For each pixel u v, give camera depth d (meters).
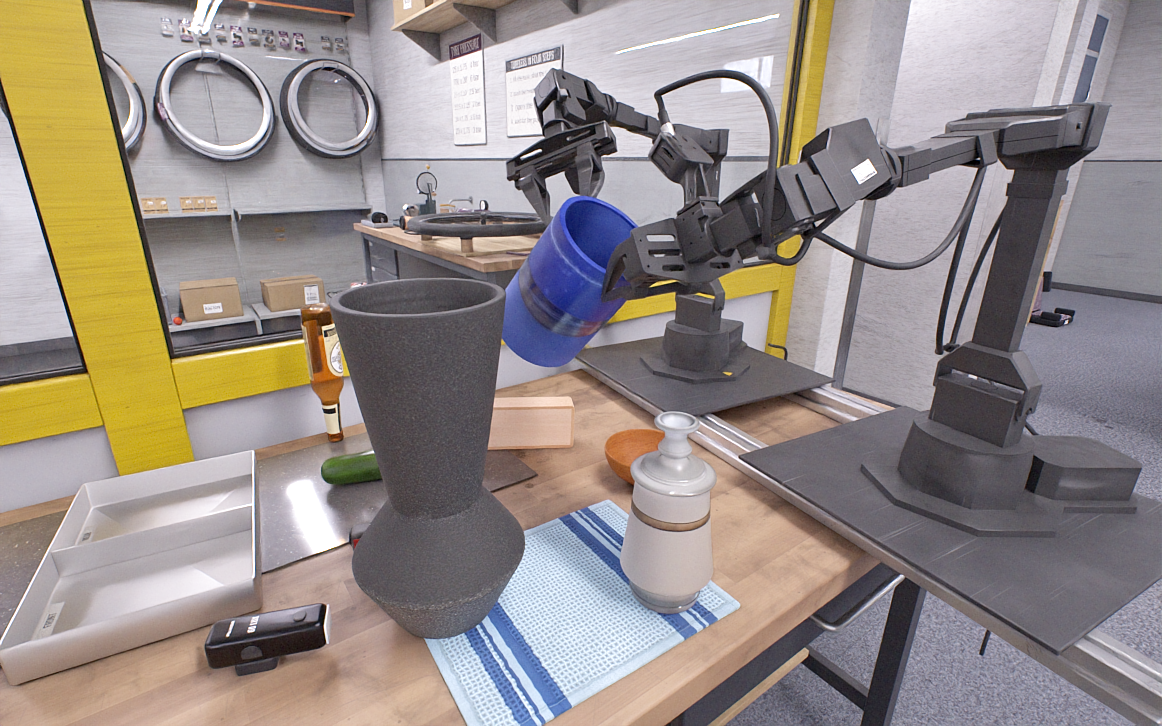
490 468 0.844
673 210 2.167
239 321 4.052
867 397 2.973
